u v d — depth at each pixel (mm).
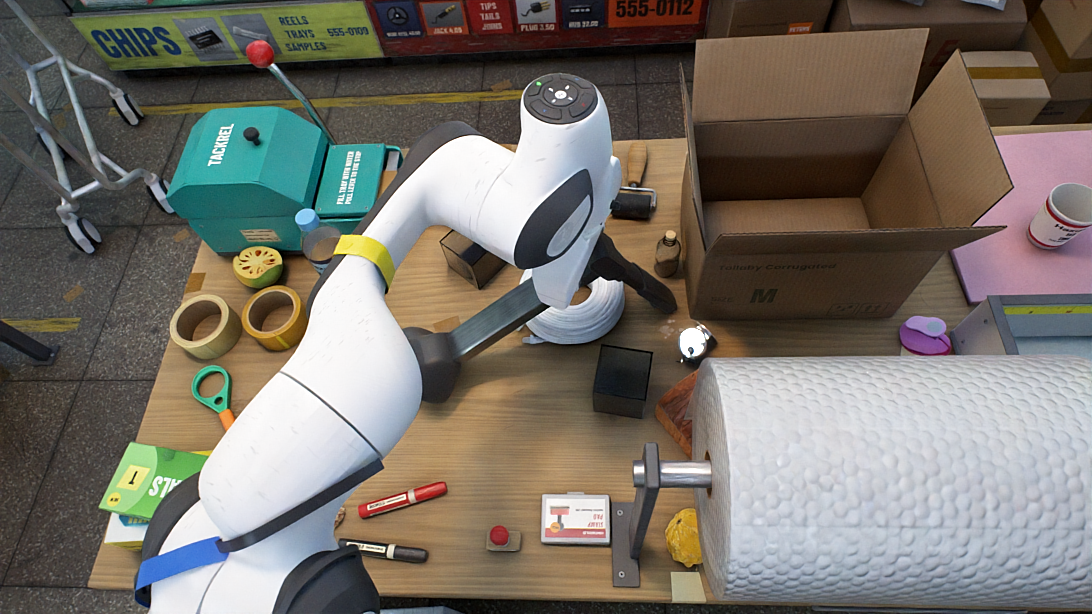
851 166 1062
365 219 600
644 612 1619
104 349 2111
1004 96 1772
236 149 1026
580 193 608
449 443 982
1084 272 1019
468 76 2579
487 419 995
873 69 932
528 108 586
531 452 965
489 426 990
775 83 950
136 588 511
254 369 1069
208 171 1008
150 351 2093
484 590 880
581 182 609
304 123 1087
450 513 932
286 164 1036
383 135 2464
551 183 592
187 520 526
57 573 1780
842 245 816
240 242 1133
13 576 1786
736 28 2012
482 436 983
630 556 874
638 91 2466
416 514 936
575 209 603
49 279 2265
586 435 971
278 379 499
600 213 714
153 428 1033
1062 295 892
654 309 1062
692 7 2332
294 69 2671
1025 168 1121
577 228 639
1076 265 1026
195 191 1011
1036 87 1776
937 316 1017
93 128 2610
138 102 2662
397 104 2537
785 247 826
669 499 917
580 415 986
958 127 845
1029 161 1127
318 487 476
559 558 892
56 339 2144
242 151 1022
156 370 2058
